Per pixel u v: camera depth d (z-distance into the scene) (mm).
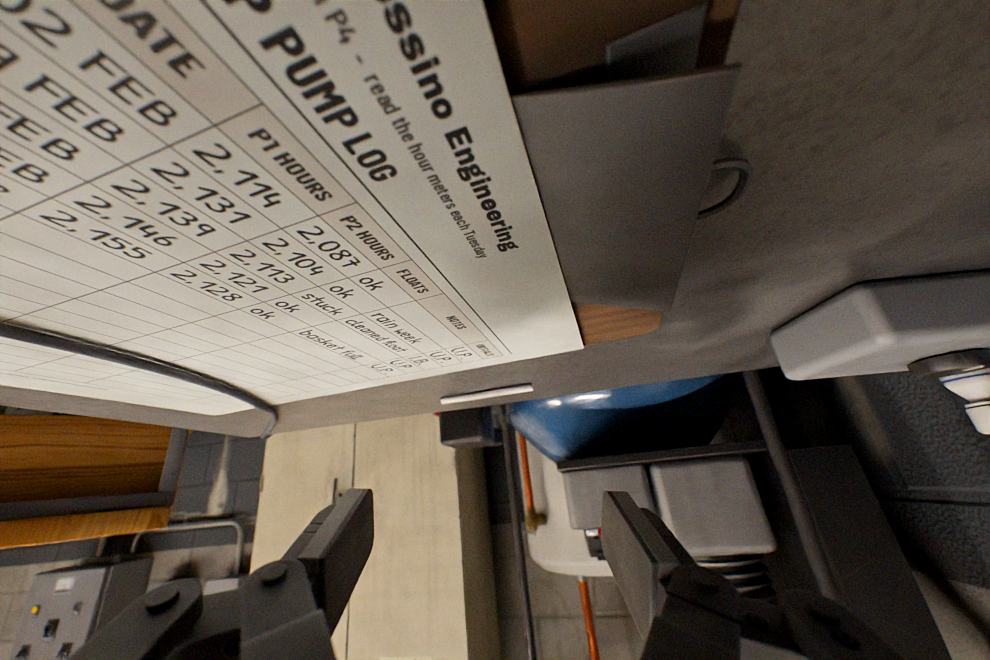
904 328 164
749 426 786
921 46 78
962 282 171
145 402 243
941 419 392
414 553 1190
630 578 100
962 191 122
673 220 95
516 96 74
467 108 75
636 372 294
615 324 192
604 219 102
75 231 98
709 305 188
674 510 476
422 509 1231
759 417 368
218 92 68
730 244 138
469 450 1438
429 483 1255
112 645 66
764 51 75
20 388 211
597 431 574
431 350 197
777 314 206
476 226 108
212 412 281
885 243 147
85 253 106
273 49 62
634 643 1324
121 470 638
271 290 131
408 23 60
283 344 175
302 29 60
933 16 73
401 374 231
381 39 62
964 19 74
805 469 419
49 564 1975
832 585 316
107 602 1657
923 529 436
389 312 154
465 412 612
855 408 497
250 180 86
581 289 145
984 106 93
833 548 392
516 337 190
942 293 169
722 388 564
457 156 85
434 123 77
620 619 1355
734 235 133
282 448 1425
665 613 72
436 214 102
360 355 196
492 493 1601
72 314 135
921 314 166
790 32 73
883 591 374
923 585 450
